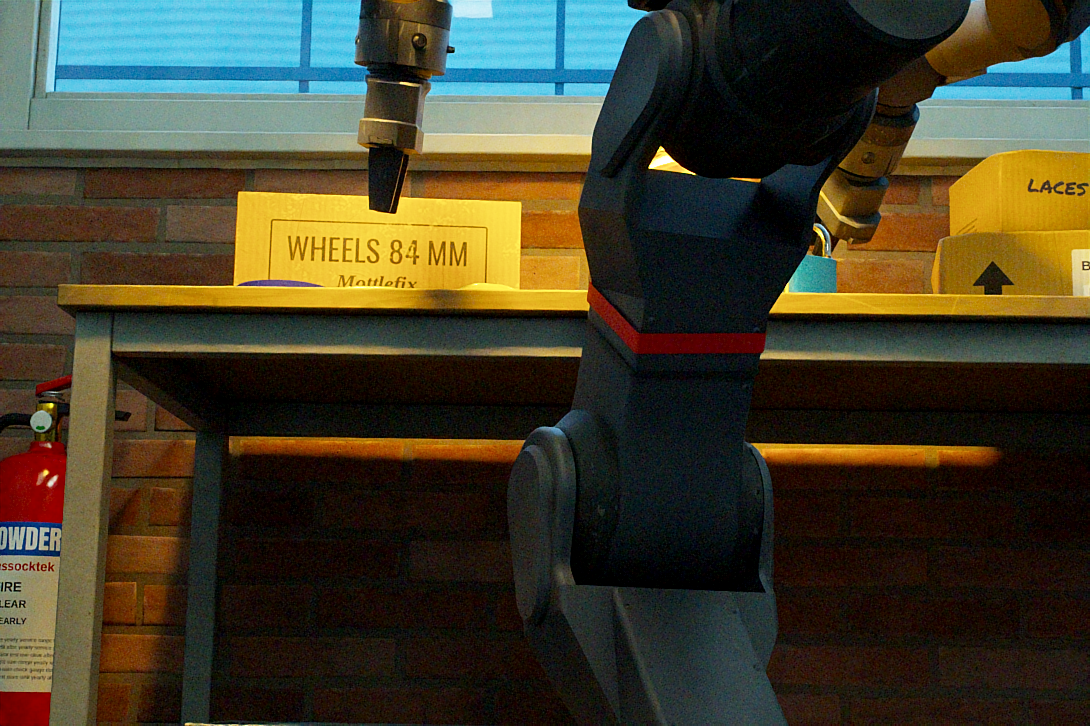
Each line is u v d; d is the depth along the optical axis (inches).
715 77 50.95
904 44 46.26
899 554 92.19
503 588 92.47
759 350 56.21
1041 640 91.29
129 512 93.63
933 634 91.40
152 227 96.28
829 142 53.34
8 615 86.02
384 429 89.71
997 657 91.10
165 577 93.03
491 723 91.28
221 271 95.76
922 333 68.45
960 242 80.65
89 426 68.53
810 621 91.71
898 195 95.56
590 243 57.37
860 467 93.01
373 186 69.45
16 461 88.04
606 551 55.52
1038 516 92.29
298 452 93.89
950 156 94.34
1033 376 79.58
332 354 68.94
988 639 91.37
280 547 93.00
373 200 69.48
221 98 99.31
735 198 57.35
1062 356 68.15
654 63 51.71
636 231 54.07
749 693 53.26
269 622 92.39
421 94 69.83
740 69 50.12
